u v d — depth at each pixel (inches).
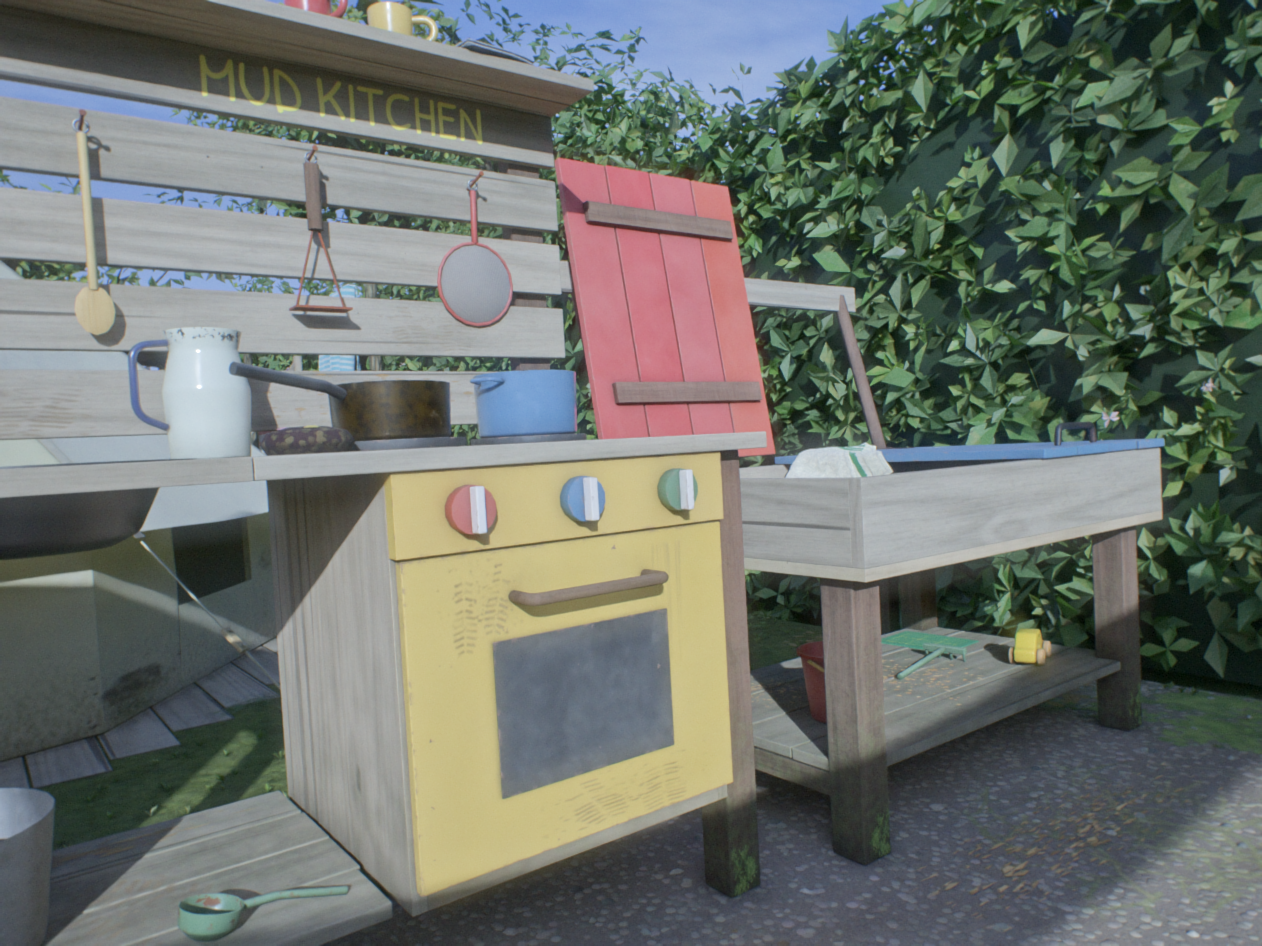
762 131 128.38
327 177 52.02
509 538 38.18
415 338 55.24
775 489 52.27
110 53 45.43
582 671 40.33
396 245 54.52
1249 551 76.78
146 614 90.68
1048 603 91.00
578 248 67.57
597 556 41.06
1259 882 45.89
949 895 46.30
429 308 55.80
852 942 42.52
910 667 68.34
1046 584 92.39
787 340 118.51
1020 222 92.17
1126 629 68.60
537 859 39.87
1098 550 69.72
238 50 48.83
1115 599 68.94
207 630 103.46
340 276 52.46
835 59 106.79
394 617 35.92
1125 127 82.06
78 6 43.32
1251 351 76.55
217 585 106.35
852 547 48.04
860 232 107.78
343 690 41.21
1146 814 54.44
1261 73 72.40
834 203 107.94
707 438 44.56
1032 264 91.58
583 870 51.26
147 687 90.44
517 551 38.55
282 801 47.76
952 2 94.73
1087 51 85.59
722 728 45.69
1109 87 84.13
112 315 44.57
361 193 53.23
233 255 48.93
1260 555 75.43
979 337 93.82
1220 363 76.97
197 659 101.05
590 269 67.88
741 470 73.39
